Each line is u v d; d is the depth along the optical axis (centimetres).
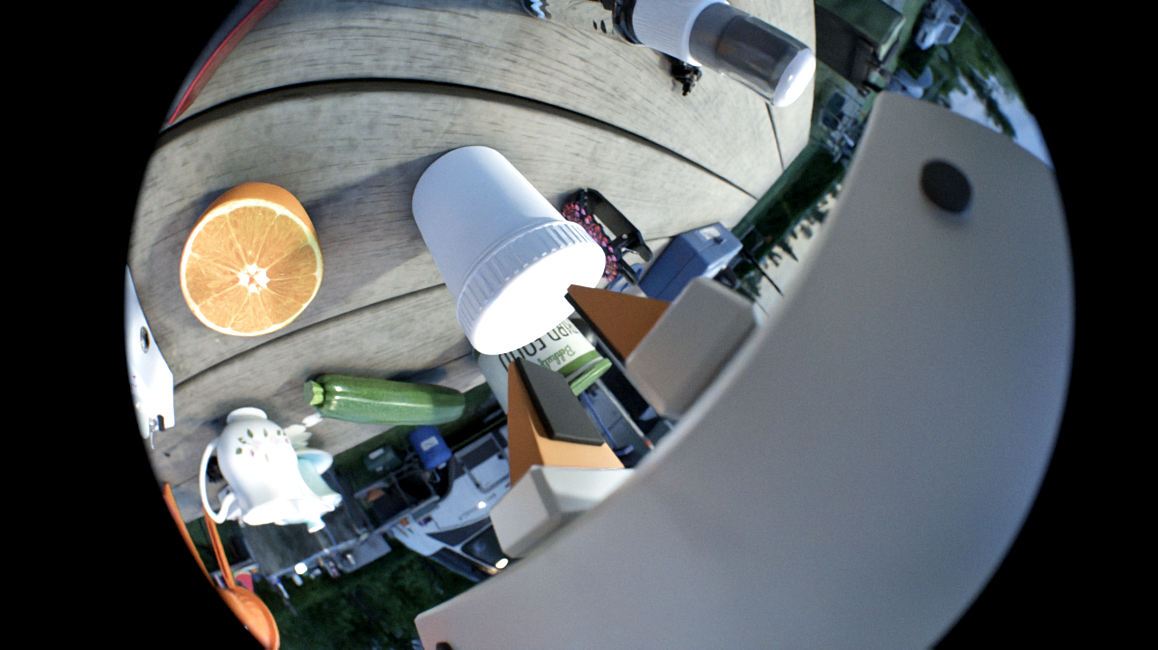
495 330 10.7
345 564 121.1
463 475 286.7
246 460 6.0
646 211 33.9
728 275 90.5
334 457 155.2
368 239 11.6
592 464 5.5
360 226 10.7
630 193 27.6
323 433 19.2
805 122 46.3
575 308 6.7
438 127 10.0
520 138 13.9
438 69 7.6
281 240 5.5
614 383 213.7
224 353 5.8
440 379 31.8
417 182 11.5
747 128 31.4
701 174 35.2
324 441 20.1
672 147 25.0
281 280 6.3
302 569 22.5
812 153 570.3
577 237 10.4
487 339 10.8
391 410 19.6
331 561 105.8
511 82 10.4
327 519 40.1
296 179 6.1
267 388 10.1
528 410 5.8
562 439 5.5
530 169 16.5
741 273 861.5
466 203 10.2
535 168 16.7
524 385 6.6
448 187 10.6
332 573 95.3
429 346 24.3
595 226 18.6
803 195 655.0
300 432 15.6
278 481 7.8
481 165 11.3
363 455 192.4
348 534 44.1
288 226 5.5
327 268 10.5
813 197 636.9
